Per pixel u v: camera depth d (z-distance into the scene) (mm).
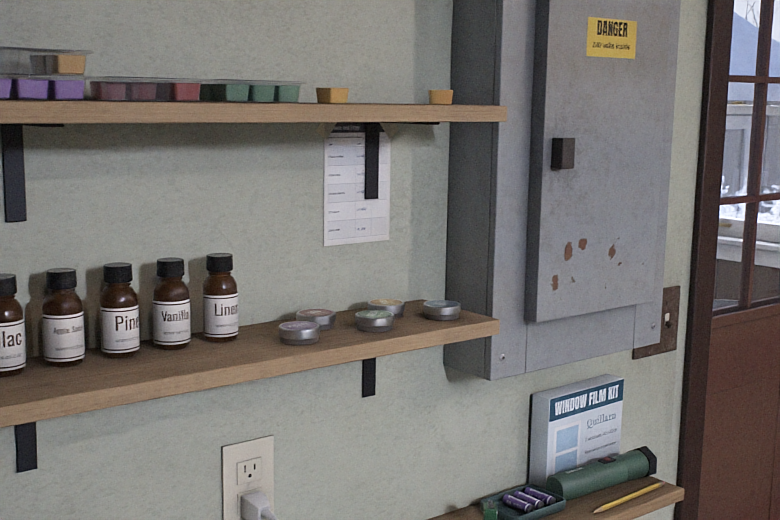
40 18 952
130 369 950
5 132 942
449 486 1389
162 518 1111
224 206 1105
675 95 1586
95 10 984
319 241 1192
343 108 1006
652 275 1418
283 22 1120
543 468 1456
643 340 1466
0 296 965
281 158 1143
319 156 1175
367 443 1284
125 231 1036
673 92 1428
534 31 1236
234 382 970
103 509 1065
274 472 1198
